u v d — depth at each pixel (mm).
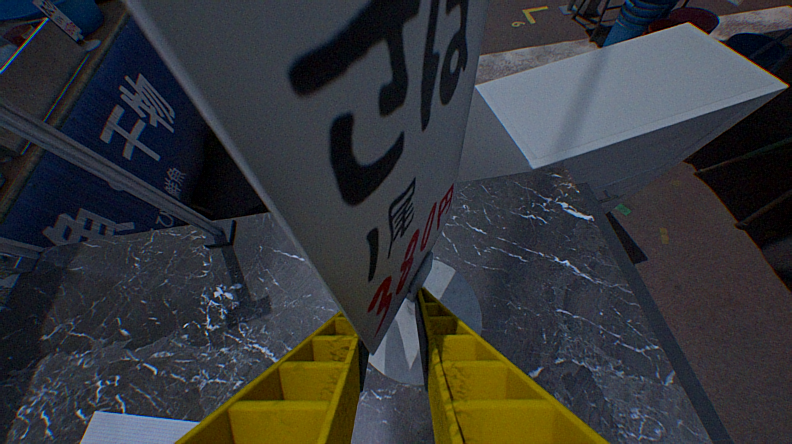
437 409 59
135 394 443
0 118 267
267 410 51
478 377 64
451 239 516
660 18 1585
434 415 64
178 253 556
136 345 479
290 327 469
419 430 388
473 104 803
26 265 561
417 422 393
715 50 739
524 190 550
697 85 688
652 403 379
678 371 395
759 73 688
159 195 424
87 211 881
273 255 534
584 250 484
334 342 77
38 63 839
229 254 544
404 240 78
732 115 708
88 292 534
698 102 663
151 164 1146
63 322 510
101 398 445
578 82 731
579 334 425
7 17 1006
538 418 51
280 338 462
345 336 79
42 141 297
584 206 523
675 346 409
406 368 142
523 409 50
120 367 464
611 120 662
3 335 509
